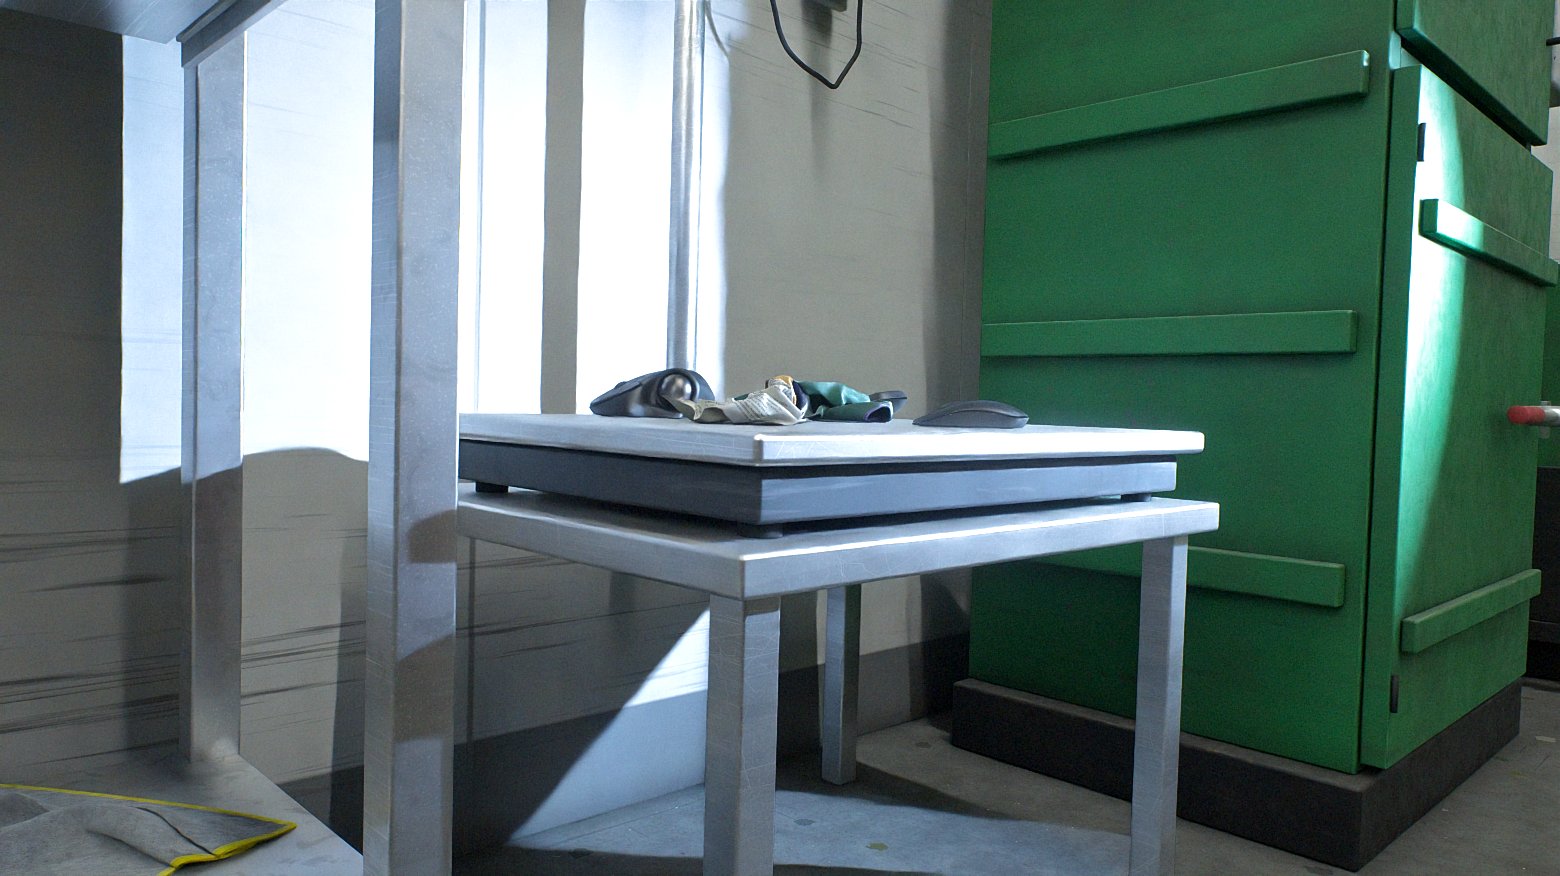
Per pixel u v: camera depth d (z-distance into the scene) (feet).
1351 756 4.089
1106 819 4.423
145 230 3.101
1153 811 3.644
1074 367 4.949
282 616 3.421
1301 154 4.211
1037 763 4.953
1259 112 4.284
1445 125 4.160
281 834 2.496
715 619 2.285
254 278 3.315
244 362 3.306
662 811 4.372
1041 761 4.937
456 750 3.864
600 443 2.584
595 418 2.972
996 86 5.256
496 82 3.857
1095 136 4.776
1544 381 6.824
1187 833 4.300
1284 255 4.260
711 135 4.571
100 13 2.553
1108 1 4.815
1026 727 4.995
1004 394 5.231
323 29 3.425
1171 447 3.454
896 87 5.402
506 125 3.893
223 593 2.992
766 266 4.831
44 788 2.724
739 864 2.247
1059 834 4.253
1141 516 3.265
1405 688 4.138
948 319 5.793
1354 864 3.964
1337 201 4.115
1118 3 4.779
